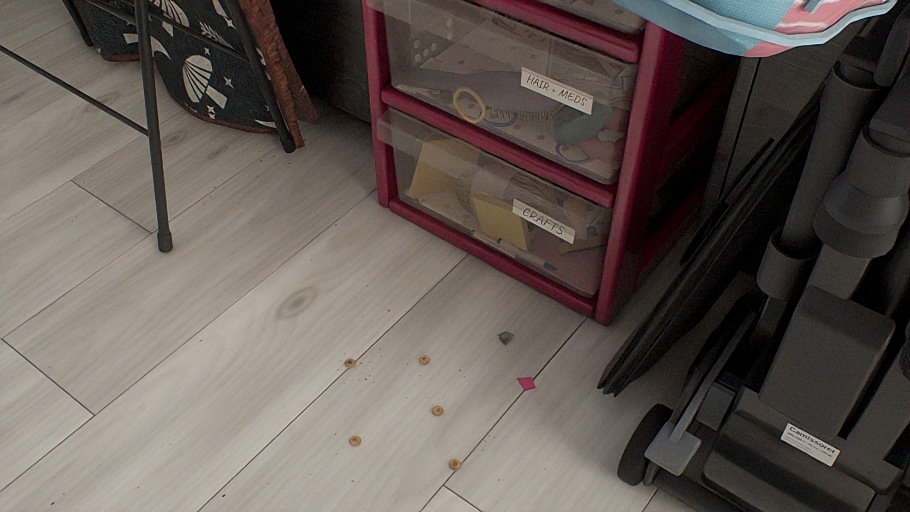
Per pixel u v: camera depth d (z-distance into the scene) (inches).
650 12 11.96
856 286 27.38
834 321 27.91
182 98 56.39
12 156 54.10
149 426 40.49
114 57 60.01
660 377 42.40
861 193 22.81
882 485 31.47
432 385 42.09
